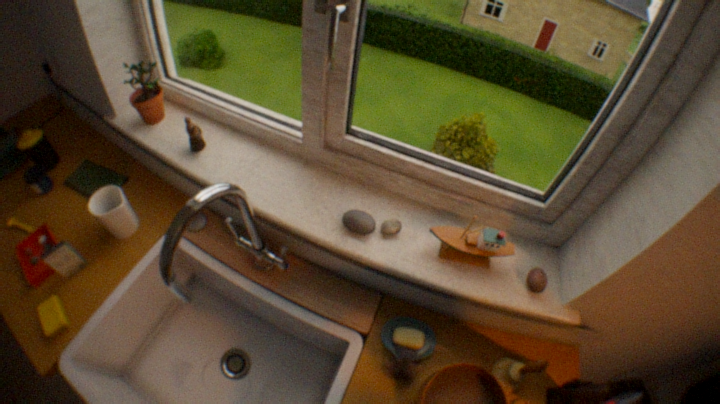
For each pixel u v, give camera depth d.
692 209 0.287
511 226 0.647
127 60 0.695
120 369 0.452
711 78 0.298
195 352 0.579
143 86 0.663
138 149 0.700
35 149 0.563
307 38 0.532
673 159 0.354
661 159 0.384
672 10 0.309
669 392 0.603
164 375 0.503
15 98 0.744
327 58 0.505
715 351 0.476
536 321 0.529
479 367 0.481
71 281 0.435
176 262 0.650
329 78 0.592
